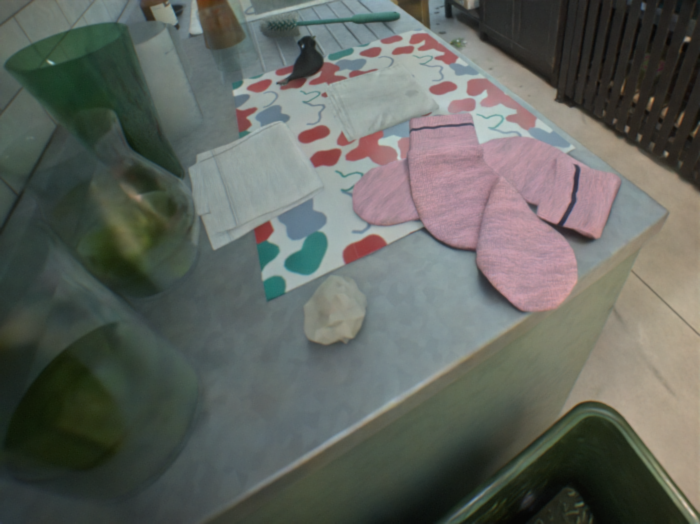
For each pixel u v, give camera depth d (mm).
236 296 359
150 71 776
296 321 338
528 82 2274
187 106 654
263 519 273
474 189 440
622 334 1073
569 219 396
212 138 574
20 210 373
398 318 337
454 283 364
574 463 560
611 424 454
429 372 298
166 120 620
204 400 284
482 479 725
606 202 405
